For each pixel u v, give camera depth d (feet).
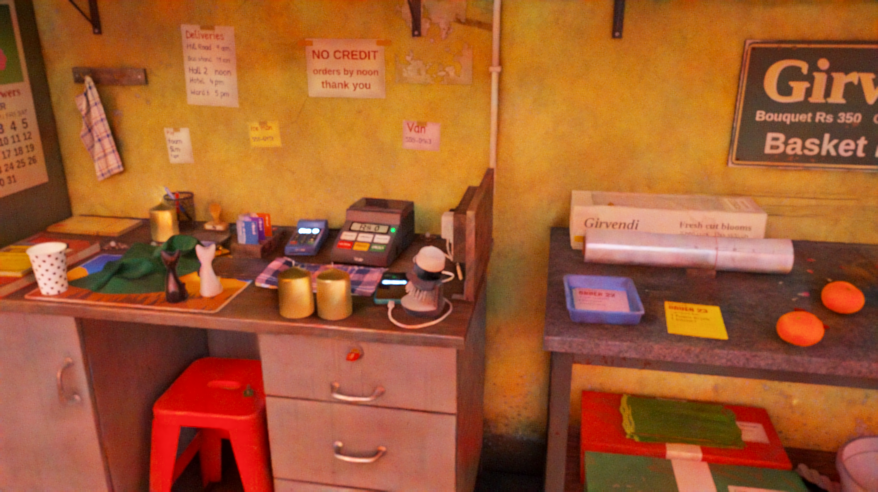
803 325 3.775
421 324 4.392
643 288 4.617
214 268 5.186
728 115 5.382
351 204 5.726
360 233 5.504
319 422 4.729
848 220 5.481
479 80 5.635
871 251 5.310
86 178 6.599
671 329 4.023
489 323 6.344
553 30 5.406
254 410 5.265
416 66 5.686
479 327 5.708
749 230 5.085
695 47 5.264
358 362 4.513
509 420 6.648
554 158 5.736
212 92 6.077
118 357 5.323
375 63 5.732
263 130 6.109
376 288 4.871
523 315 6.257
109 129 6.228
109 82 6.173
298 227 5.940
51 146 6.410
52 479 5.366
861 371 3.687
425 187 6.021
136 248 5.583
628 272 4.894
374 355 4.474
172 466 5.391
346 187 6.153
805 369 3.739
